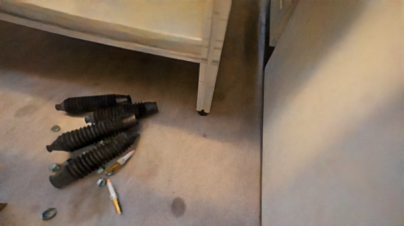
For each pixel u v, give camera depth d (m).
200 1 0.366
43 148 0.394
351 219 0.137
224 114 0.481
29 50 0.589
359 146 0.143
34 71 0.535
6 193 0.341
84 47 0.622
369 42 0.163
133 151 0.395
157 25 0.299
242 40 0.713
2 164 0.371
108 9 0.320
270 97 0.403
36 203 0.332
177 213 0.332
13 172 0.363
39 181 0.354
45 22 0.342
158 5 0.344
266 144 0.353
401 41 0.136
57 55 0.586
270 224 0.258
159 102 0.493
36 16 0.326
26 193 0.341
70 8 0.311
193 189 0.359
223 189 0.363
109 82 0.528
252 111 0.493
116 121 0.381
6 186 0.347
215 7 0.244
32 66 0.546
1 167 0.368
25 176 0.359
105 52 0.613
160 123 0.451
